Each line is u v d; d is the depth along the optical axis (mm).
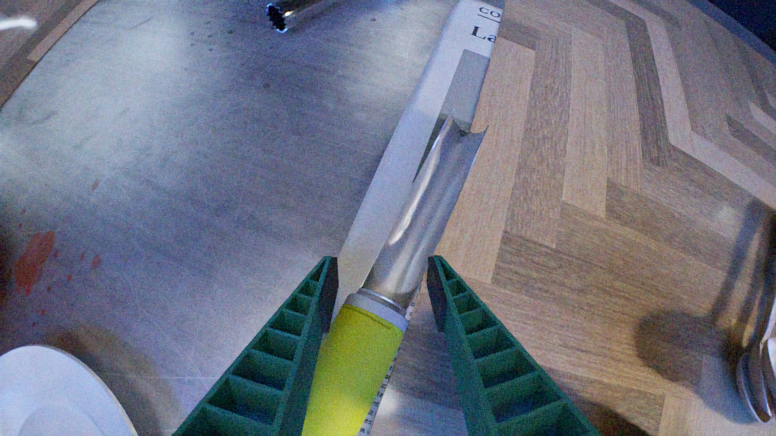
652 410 130
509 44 211
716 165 197
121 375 117
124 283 132
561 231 161
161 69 180
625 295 152
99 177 150
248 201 153
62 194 143
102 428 96
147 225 143
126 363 119
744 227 179
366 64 192
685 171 189
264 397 69
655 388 134
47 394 98
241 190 155
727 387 135
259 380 82
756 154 212
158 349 124
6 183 141
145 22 197
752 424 126
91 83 173
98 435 99
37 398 97
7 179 142
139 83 175
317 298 106
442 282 116
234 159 161
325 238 150
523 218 162
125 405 112
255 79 181
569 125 189
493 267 151
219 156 161
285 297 139
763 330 140
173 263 139
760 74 276
